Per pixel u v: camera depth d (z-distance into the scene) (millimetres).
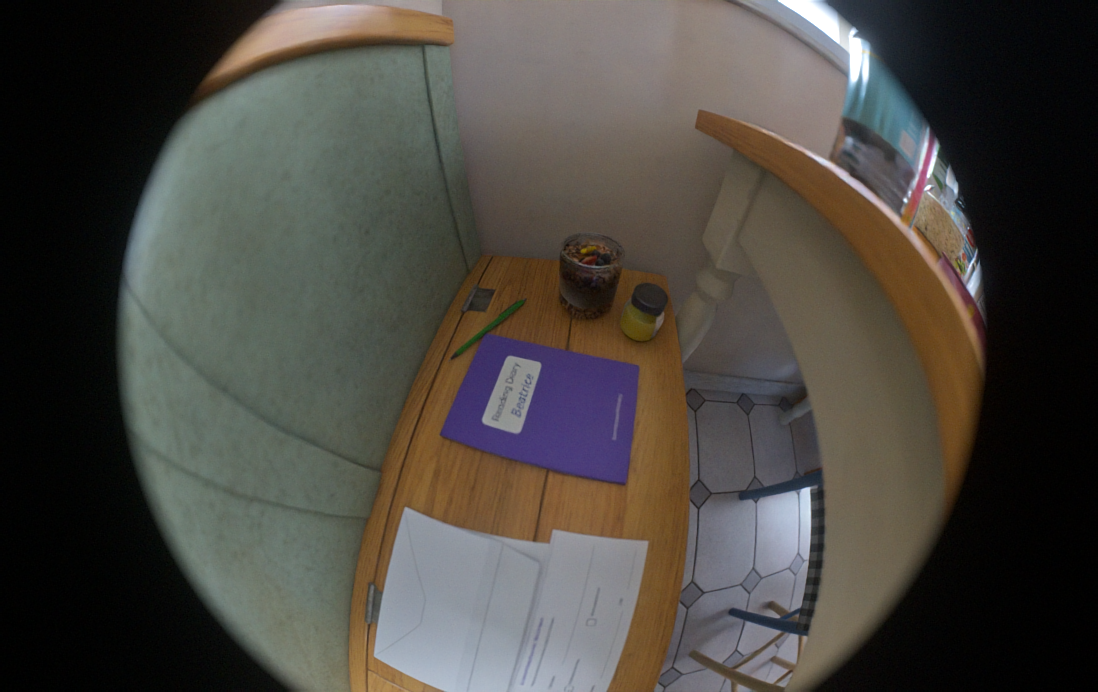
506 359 322
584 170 345
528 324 363
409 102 171
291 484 111
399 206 223
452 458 253
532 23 160
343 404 186
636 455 256
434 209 289
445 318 370
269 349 107
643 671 101
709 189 319
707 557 476
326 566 121
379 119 147
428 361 326
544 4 132
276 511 91
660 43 159
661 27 137
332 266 158
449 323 364
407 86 155
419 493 227
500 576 180
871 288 68
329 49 51
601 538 205
